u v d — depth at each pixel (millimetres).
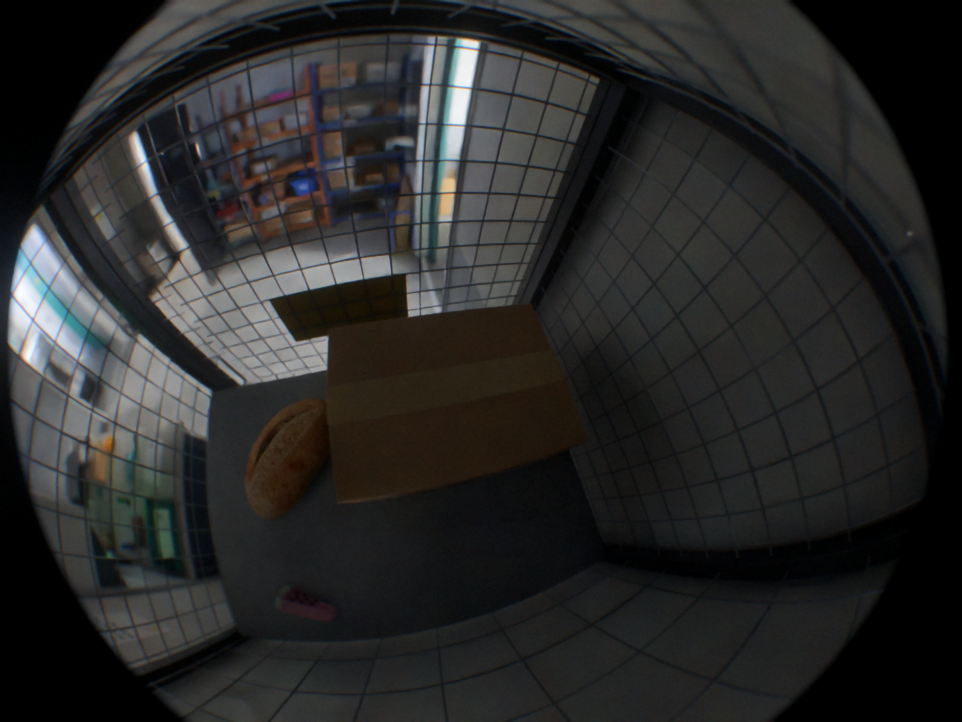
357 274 2383
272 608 232
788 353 144
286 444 336
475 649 240
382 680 165
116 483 350
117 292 142
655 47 138
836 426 87
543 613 305
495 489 437
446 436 279
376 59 1475
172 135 779
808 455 115
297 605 226
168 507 460
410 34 131
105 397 960
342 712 85
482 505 418
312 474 359
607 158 283
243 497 326
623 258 348
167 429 614
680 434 294
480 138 692
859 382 64
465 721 92
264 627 202
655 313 315
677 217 242
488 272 871
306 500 361
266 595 242
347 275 2358
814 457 107
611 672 109
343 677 159
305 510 351
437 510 402
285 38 73
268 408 425
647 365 344
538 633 249
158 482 488
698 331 254
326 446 383
